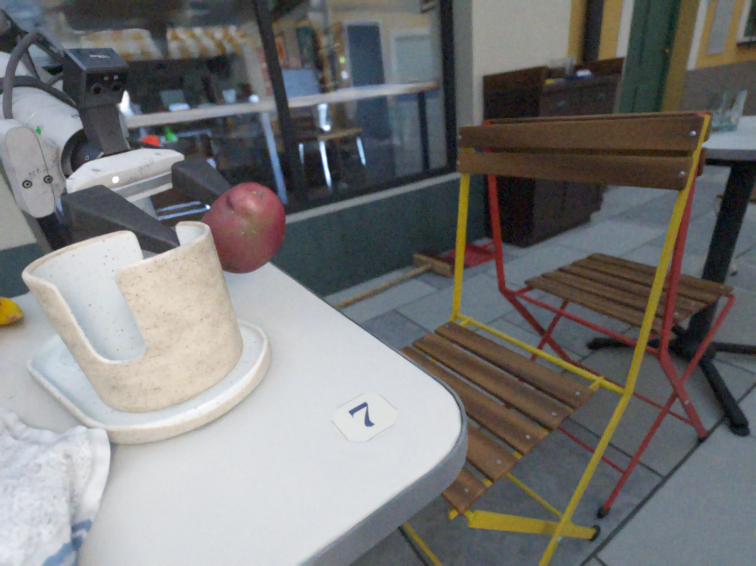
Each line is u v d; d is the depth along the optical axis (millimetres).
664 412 885
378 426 248
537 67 1961
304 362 322
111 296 314
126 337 327
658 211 2750
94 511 214
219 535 195
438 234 2459
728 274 1841
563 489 981
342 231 2085
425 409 257
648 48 3271
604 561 825
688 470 986
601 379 662
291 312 406
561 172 617
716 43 3498
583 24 2562
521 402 627
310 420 260
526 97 2074
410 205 2271
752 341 1395
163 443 258
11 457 255
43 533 176
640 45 3226
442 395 267
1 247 1379
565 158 607
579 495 637
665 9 3226
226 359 294
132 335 331
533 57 2421
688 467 993
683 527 867
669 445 1057
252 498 212
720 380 1181
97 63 328
